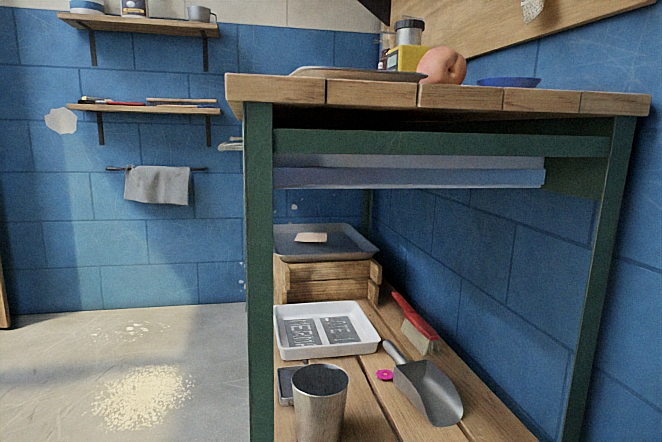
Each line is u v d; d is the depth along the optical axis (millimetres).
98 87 1626
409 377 961
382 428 819
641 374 637
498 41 941
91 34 1580
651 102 613
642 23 624
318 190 1891
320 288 1404
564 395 793
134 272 1809
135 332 1629
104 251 1765
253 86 480
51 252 1724
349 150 532
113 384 1299
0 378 1315
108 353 1474
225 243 1860
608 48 682
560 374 802
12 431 1090
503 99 545
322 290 1408
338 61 1784
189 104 1705
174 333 1628
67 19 1432
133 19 1461
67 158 1659
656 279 611
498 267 991
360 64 1805
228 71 1706
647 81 618
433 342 1116
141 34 1615
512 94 545
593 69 712
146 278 1825
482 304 1061
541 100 555
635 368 647
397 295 1295
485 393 938
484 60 1030
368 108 576
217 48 1679
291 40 1728
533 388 878
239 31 1682
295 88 490
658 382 611
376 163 592
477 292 1083
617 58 666
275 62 1735
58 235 1715
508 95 544
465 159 618
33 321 1698
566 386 787
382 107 544
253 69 1724
